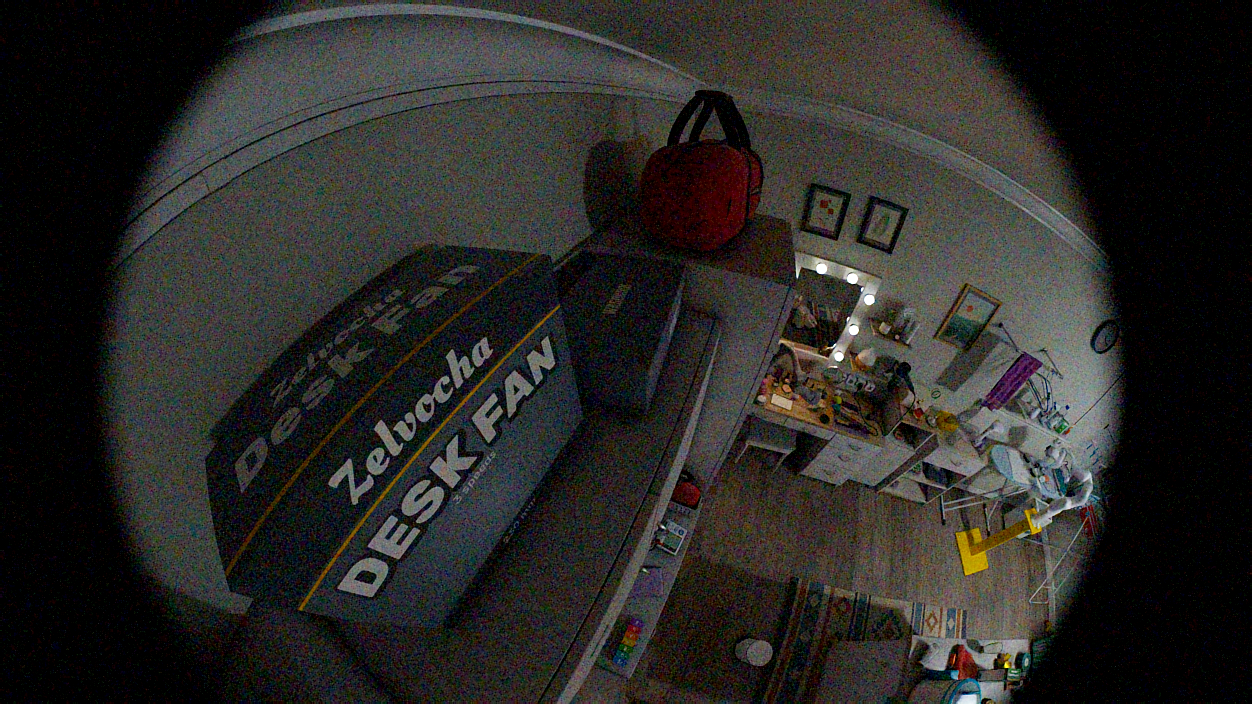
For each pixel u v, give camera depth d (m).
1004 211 0.661
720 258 0.642
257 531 0.100
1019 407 1.073
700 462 1.187
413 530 0.216
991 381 1.228
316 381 0.184
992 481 1.613
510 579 0.347
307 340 0.254
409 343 0.202
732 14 0.223
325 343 0.219
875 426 1.765
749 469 2.459
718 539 2.091
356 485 0.160
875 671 0.841
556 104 0.468
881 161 0.961
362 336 0.218
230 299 0.158
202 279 0.124
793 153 1.183
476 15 0.184
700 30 0.310
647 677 1.464
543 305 0.297
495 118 0.371
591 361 0.447
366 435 0.162
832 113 0.922
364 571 0.171
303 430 0.151
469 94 0.300
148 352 0.084
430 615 0.253
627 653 0.981
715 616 1.707
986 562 1.317
